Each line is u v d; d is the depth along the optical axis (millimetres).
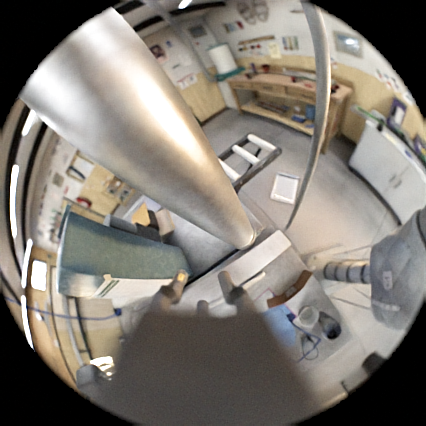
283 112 1655
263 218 1416
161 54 1145
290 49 676
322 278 788
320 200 1188
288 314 348
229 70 1642
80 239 211
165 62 1325
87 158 1820
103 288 249
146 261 392
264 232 525
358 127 844
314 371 379
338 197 1089
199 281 556
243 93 2120
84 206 2411
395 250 109
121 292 321
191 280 608
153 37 749
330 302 292
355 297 616
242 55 1344
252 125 2114
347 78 449
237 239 312
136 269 329
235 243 347
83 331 799
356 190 984
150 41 803
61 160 1372
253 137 780
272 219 1367
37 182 1058
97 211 2773
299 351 246
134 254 365
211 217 176
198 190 127
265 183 1567
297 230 1203
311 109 1236
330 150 1300
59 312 641
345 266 524
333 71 533
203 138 109
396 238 120
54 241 2095
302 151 1497
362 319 434
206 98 2349
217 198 156
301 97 960
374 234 721
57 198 1700
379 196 773
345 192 1057
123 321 1606
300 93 922
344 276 494
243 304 71
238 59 1504
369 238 749
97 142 53
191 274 572
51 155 1114
